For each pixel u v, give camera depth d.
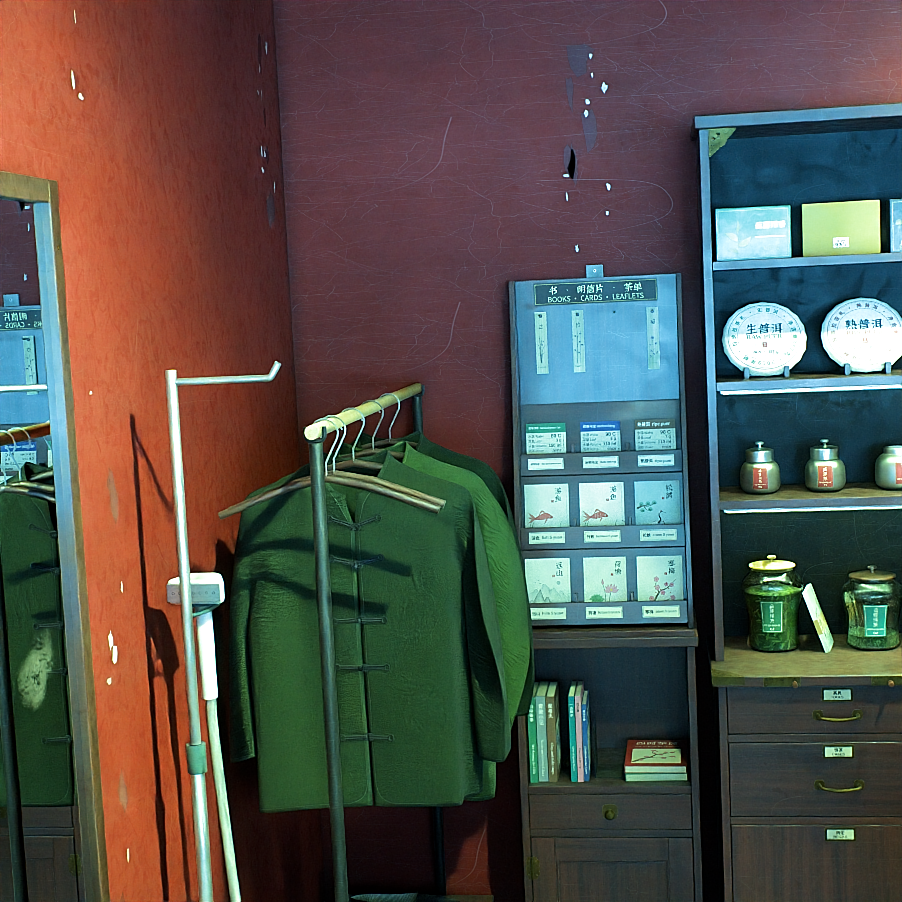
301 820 3.659
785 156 3.517
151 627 2.643
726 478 3.616
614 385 3.623
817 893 3.312
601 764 3.594
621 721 3.713
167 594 2.573
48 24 2.279
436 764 2.885
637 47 3.546
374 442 3.284
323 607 2.591
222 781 2.653
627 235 3.596
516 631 3.062
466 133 3.622
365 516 2.860
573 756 3.474
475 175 3.630
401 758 2.898
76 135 2.375
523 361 3.647
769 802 3.304
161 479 2.722
